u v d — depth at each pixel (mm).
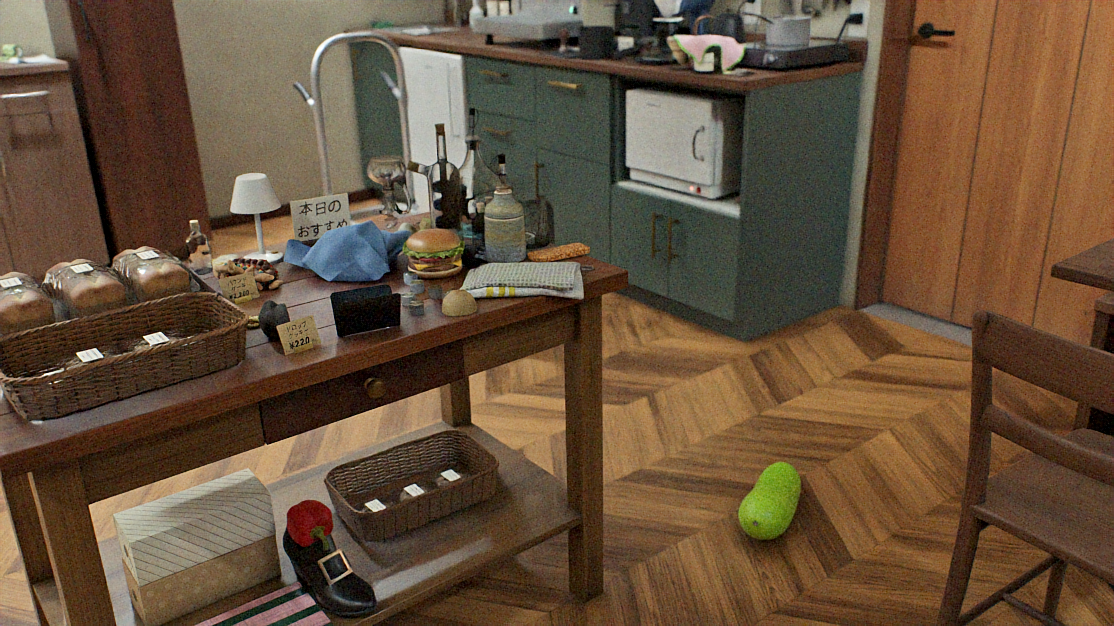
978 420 1495
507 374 3091
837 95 3230
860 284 3501
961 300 3347
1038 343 1338
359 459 2016
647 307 3622
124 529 1618
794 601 2013
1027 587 2043
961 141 3203
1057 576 1879
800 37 3182
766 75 3011
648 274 3507
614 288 1763
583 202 3706
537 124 3816
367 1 4919
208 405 1325
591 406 1863
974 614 1706
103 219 4134
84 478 1298
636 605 2011
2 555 2234
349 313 1477
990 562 2125
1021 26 2960
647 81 3293
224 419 1402
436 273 1739
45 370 1410
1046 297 3107
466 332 1574
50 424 1250
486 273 1696
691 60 3416
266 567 1757
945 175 3278
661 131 3313
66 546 1292
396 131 4749
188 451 1381
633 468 2528
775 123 3068
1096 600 2001
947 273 3364
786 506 2163
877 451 2584
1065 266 1798
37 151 3767
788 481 2267
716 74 3061
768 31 3225
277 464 2590
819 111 3193
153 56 3919
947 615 1640
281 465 2584
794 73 3047
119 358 1278
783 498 2178
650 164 3398
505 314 1616
